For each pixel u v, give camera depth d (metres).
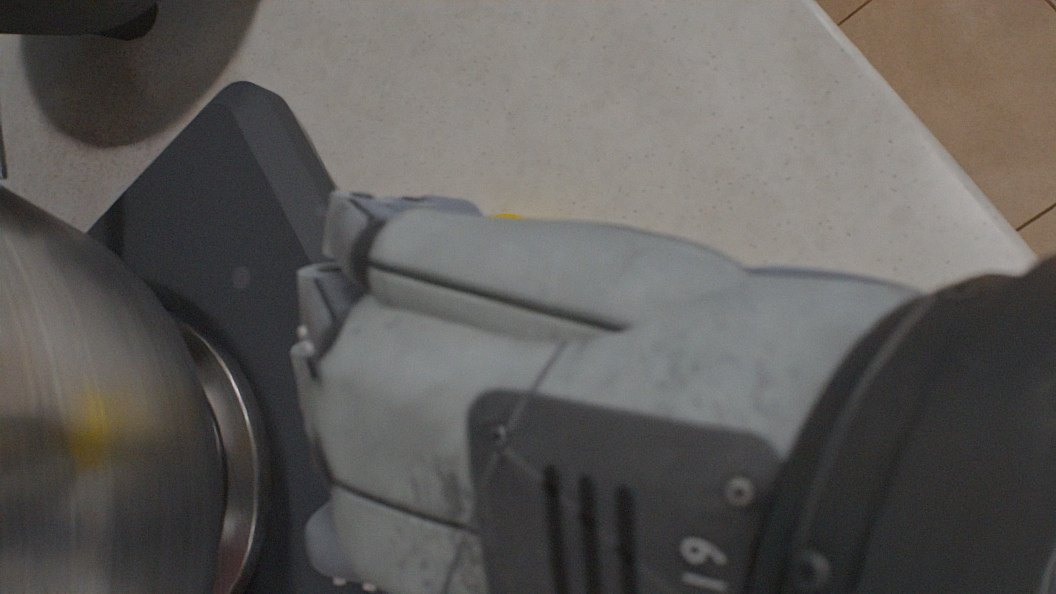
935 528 0.054
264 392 0.263
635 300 0.092
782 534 0.069
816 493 0.064
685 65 0.245
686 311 0.089
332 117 0.302
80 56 0.370
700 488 0.079
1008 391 0.055
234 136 0.277
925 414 0.058
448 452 0.102
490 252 0.101
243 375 0.266
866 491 0.061
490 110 0.273
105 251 0.216
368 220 0.119
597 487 0.087
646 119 0.249
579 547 0.091
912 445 0.057
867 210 0.219
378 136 0.292
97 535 0.158
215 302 0.275
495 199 0.270
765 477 0.076
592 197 0.255
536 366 0.096
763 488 0.076
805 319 0.082
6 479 0.142
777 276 0.092
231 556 0.255
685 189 0.242
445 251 0.104
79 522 0.154
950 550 0.053
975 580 0.051
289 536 0.254
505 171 0.269
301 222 0.264
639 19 0.252
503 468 0.096
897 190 0.216
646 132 0.248
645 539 0.085
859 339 0.074
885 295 0.084
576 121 0.259
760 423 0.079
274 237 0.266
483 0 0.277
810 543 0.063
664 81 0.247
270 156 0.274
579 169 0.257
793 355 0.081
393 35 0.293
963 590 0.051
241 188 0.274
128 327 0.191
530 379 0.096
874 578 0.056
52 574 0.147
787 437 0.077
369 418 0.109
